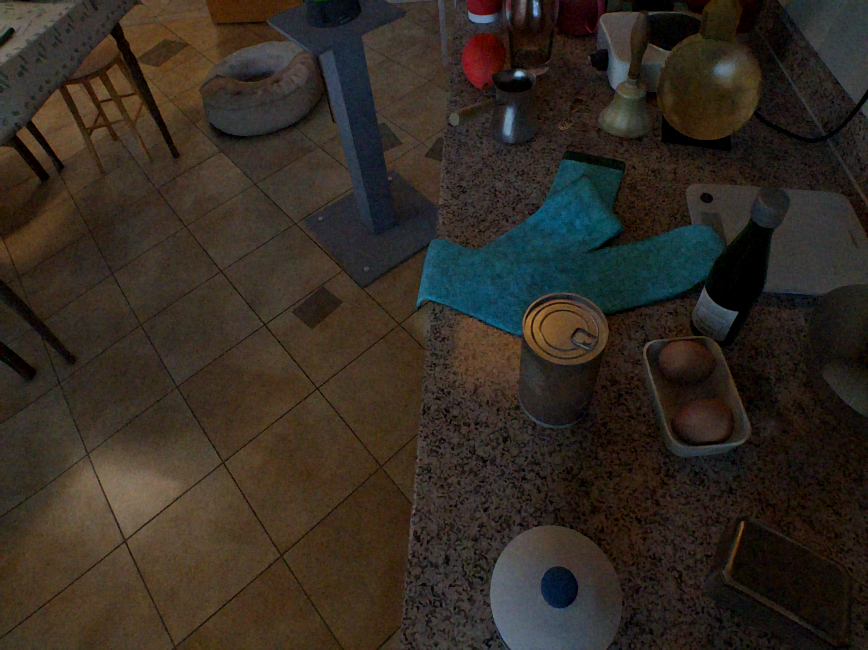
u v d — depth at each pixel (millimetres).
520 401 544
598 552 401
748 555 388
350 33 1378
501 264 645
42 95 1561
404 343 1716
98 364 1770
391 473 1467
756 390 533
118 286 1976
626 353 571
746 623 413
